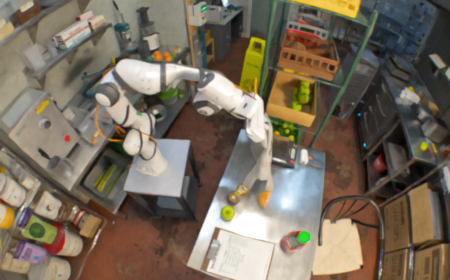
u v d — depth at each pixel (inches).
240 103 24.22
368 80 76.16
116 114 30.07
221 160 84.13
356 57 27.25
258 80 88.54
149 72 23.48
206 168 81.71
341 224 49.80
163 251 60.72
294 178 42.09
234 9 127.67
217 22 111.34
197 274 56.37
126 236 63.02
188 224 67.22
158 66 24.48
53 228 38.89
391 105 61.24
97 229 63.44
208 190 75.67
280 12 132.78
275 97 52.58
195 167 62.52
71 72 49.74
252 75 88.62
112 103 25.11
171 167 47.34
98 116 52.02
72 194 61.49
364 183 75.76
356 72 75.86
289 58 34.04
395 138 66.08
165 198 60.50
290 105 50.71
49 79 42.47
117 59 66.64
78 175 39.90
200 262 31.57
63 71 46.58
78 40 39.49
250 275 30.00
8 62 27.25
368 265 54.00
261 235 34.70
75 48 39.16
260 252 32.57
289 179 41.97
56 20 36.81
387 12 130.71
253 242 33.78
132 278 53.75
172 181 45.03
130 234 63.62
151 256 59.31
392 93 61.73
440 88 51.38
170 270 56.75
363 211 67.86
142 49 69.94
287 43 40.79
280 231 35.05
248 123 25.66
